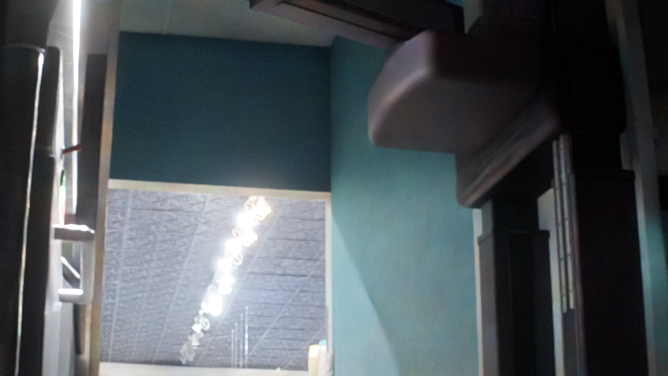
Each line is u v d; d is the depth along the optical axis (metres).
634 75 2.077
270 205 9.363
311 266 11.140
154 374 16.049
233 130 5.405
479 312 2.844
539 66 1.911
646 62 5.759
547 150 1.982
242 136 5.405
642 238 1.993
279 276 11.494
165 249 10.561
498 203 2.225
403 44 2.058
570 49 1.919
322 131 5.492
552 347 2.151
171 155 5.307
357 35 2.067
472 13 3.033
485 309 2.197
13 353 1.067
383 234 4.373
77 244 2.652
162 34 5.479
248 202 8.885
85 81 2.778
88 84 2.777
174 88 5.411
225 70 5.490
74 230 1.258
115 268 11.203
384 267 4.327
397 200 4.198
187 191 5.378
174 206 9.398
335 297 5.165
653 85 5.957
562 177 1.897
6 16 1.168
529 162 2.038
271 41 5.575
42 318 1.132
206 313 13.032
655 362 1.910
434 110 1.997
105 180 2.708
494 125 2.061
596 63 1.922
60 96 1.254
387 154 4.385
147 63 5.423
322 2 1.950
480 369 2.806
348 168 5.058
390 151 4.342
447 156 3.621
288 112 5.488
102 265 2.644
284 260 10.923
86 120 2.748
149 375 16.030
